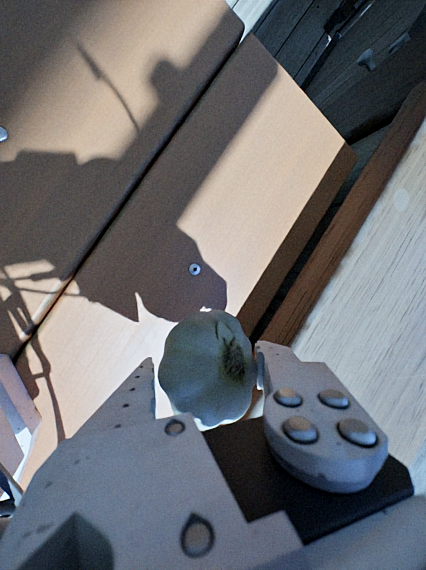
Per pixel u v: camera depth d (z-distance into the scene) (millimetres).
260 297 178
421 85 170
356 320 143
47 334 138
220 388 84
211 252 163
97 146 136
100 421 62
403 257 150
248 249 171
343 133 257
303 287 153
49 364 140
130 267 148
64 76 128
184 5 142
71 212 135
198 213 158
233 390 90
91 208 138
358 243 138
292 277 205
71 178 134
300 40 1179
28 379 137
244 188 166
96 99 133
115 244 144
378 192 144
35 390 139
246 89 159
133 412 65
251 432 52
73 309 141
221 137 157
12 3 118
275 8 1123
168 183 150
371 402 155
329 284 137
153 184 147
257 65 159
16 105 123
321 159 182
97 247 142
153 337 157
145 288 152
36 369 138
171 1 140
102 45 131
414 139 146
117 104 137
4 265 128
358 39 819
